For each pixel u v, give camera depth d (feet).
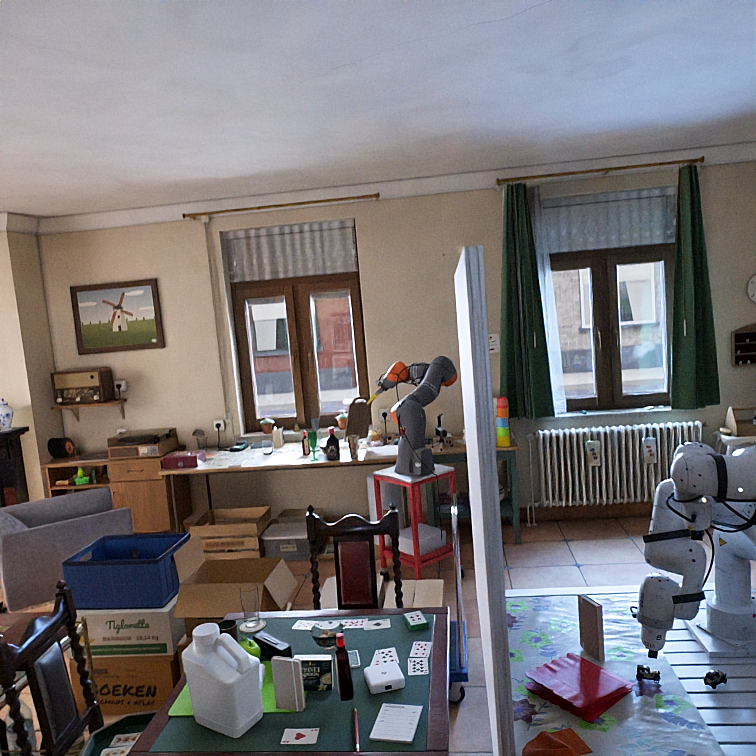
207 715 5.594
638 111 11.654
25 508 13.638
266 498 17.823
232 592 9.750
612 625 5.834
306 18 6.849
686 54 8.919
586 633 5.415
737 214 15.659
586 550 14.871
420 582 10.687
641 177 15.794
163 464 15.479
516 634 5.819
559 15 7.308
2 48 6.950
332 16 6.854
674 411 16.308
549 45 8.173
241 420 17.781
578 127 12.441
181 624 10.186
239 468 15.107
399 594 8.895
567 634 5.746
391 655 6.551
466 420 5.516
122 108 9.173
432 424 17.077
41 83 8.009
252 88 8.812
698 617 5.741
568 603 6.313
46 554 12.039
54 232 17.544
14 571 11.780
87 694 7.223
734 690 4.779
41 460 17.150
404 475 13.395
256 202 16.691
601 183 15.910
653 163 14.999
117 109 9.197
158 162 12.397
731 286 15.868
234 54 7.625
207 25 6.817
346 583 8.978
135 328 17.624
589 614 5.340
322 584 14.238
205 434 17.793
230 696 5.391
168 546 10.935
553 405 15.841
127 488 16.650
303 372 17.731
